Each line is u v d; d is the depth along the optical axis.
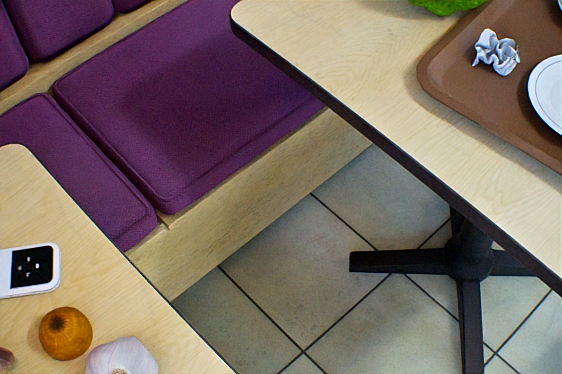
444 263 1.452
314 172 1.489
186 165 1.147
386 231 1.575
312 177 1.498
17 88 1.263
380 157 1.705
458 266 1.425
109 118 1.219
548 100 0.802
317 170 1.493
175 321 0.662
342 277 1.509
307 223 1.597
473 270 1.416
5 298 0.682
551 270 0.677
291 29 0.909
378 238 1.565
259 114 1.206
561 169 0.726
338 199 1.634
